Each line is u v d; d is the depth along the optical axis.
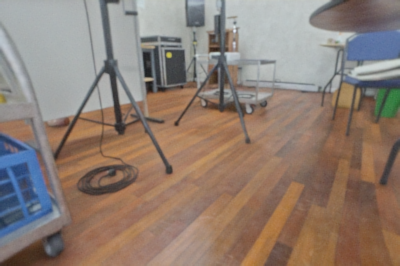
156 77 3.754
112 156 1.393
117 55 1.822
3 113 0.494
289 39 3.891
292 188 1.046
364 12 0.575
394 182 1.084
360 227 0.799
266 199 0.969
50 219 0.642
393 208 0.906
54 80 1.470
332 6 0.484
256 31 4.197
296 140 1.628
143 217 0.866
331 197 0.972
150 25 4.122
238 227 0.813
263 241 0.748
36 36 1.359
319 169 1.215
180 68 3.891
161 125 2.000
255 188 1.049
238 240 0.755
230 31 4.080
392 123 2.009
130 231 0.795
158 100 3.108
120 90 1.910
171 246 0.732
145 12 3.972
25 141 1.566
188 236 0.774
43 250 0.725
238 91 2.858
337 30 0.974
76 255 0.696
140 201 0.962
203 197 0.985
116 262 0.670
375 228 0.799
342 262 0.667
